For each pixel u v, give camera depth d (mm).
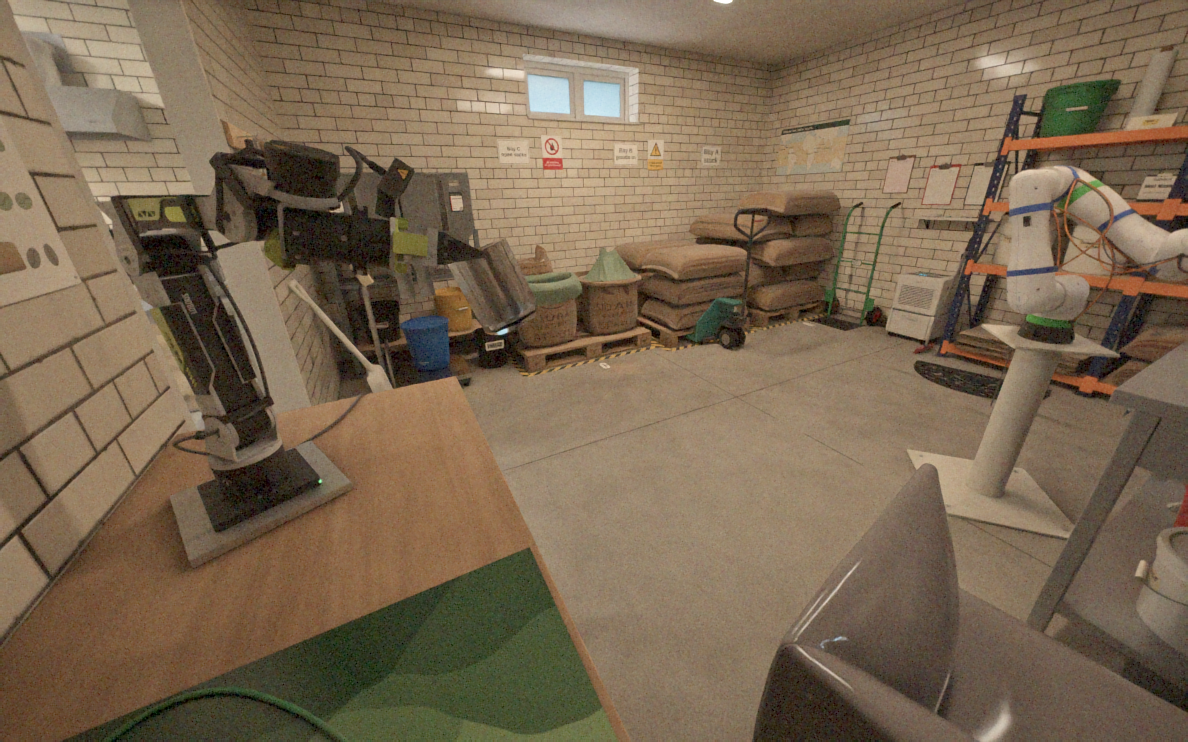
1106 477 1054
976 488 1888
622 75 4168
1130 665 1214
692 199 4840
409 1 2990
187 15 1546
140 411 807
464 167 3604
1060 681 747
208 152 1653
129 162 2677
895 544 772
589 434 2442
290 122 2981
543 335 3358
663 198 4650
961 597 937
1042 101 2721
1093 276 2596
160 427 859
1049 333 1579
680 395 2878
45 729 398
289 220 412
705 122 4597
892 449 2232
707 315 3715
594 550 1650
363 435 877
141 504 692
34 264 625
